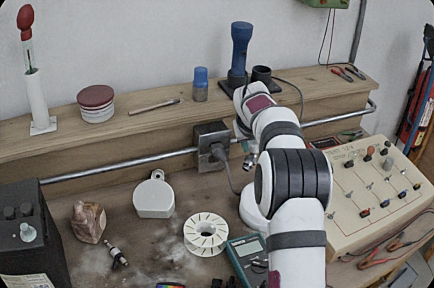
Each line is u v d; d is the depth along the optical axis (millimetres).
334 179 861
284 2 934
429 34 978
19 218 521
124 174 866
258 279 650
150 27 832
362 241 723
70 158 769
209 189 886
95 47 803
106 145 791
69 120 776
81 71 825
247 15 918
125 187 872
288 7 949
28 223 516
